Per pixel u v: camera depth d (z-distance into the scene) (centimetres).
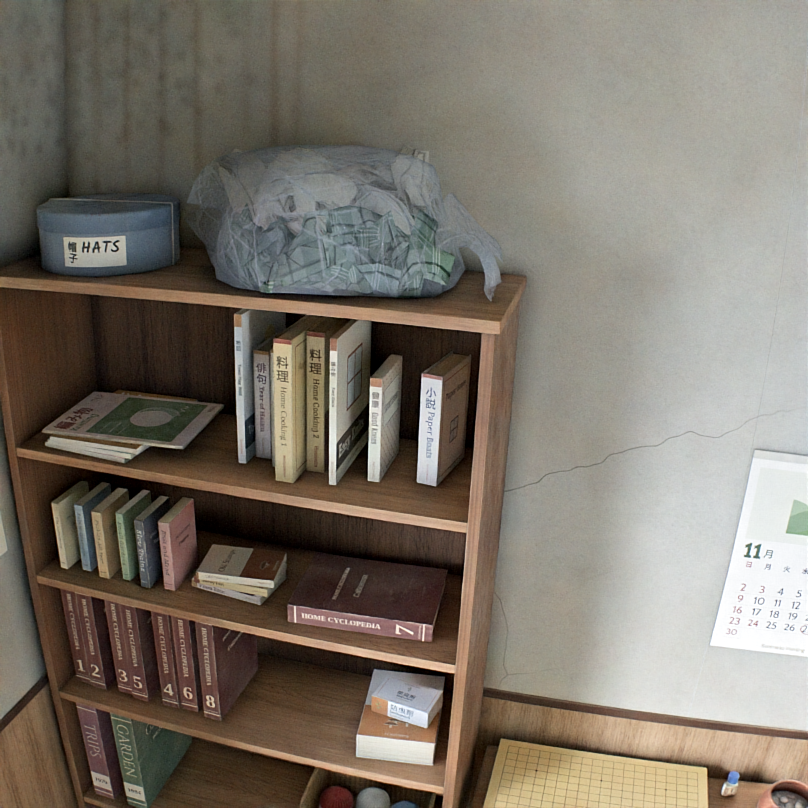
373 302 129.6
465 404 153.8
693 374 148.9
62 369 167.3
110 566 165.9
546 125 141.2
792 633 160.0
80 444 152.9
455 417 150.0
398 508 139.7
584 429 157.7
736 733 171.1
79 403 168.0
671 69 132.6
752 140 133.0
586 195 143.5
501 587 173.4
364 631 153.7
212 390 173.4
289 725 171.6
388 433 150.4
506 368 143.0
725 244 140.0
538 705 180.7
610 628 170.3
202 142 157.6
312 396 146.3
